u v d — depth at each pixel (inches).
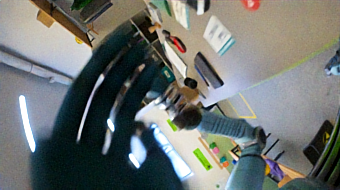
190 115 12.62
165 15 19.70
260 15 5.66
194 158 182.35
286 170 46.13
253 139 16.31
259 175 11.97
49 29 56.40
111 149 2.63
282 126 63.83
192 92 39.18
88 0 48.09
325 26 2.11
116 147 2.63
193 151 183.98
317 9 2.06
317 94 28.71
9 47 33.20
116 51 2.79
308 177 5.61
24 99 47.91
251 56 9.06
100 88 3.06
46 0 38.39
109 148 2.67
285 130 61.98
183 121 10.08
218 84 18.74
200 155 181.97
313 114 33.96
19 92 44.74
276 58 6.63
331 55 16.31
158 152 2.33
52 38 63.71
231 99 126.30
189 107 12.64
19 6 23.59
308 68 29.16
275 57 6.67
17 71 46.48
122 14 94.87
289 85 43.99
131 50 3.12
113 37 2.58
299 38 4.07
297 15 3.38
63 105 2.03
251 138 15.97
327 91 22.82
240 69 11.83
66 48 81.12
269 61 7.45
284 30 4.75
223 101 154.77
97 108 2.75
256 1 5.07
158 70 3.43
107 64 2.90
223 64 14.51
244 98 97.76
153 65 3.37
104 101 2.96
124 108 3.37
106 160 1.99
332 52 15.44
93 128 2.43
